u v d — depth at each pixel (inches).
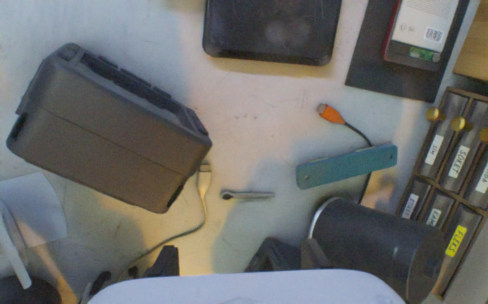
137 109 8.75
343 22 13.81
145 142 9.09
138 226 14.24
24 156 8.36
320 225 15.10
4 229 10.26
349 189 16.90
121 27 11.51
